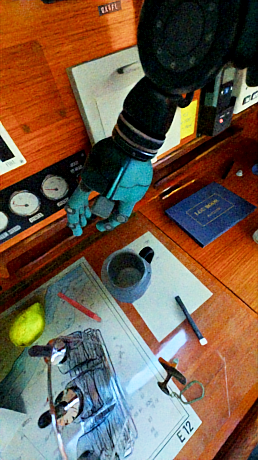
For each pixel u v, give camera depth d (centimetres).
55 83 25.0
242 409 30.5
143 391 33.3
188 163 66.4
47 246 55.5
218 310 39.6
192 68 13.3
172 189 63.4
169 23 12.3
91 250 52.7
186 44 12.6
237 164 66.9
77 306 37.4
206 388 32.5
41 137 27.6
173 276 45.2
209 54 12.6
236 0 10.8
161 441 29.5
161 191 63.5
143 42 13.5
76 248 53.6
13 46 21.0
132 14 25.9
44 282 48.6
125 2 24.7
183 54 12.9
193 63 13.0
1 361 38.9
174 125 38.0
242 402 31.0
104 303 43.4
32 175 29.5
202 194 58.0
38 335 38.1
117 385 34.3
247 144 73.3
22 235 34.6
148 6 12.3
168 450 28.8
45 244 56.0
